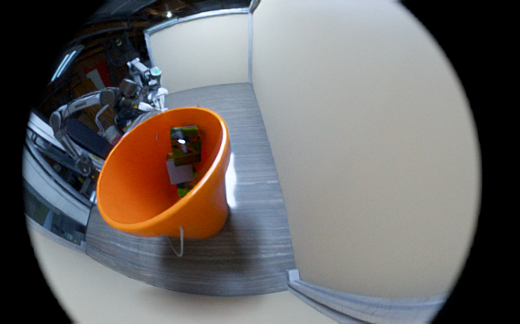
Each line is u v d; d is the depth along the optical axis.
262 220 0.388
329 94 0.142
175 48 0.688
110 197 0.149
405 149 0.056
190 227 0.191
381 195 0.085
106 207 0.122
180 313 0.128
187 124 0.269
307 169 0.245
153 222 0.108
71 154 0.201
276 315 0.137
